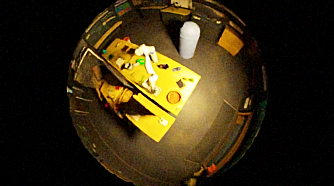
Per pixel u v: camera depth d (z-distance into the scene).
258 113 0.810
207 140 1.560
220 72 1.942
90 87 2.282
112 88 1.312
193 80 1.164
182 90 1.190
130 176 0.854
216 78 1.914
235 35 1.281
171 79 1.244
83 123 1.307
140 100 0.678
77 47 0.794
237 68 1.917
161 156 1.561
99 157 0.729
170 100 1.171
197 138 1.614
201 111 1.766
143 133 1.755
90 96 2.180
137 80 1.293
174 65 1.295
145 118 0.989
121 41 1.690
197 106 1.804
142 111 1.014
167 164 1.472
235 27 1.157
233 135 1.231
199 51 2.148
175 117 1.793
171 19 2.157
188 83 1.206
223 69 1.954
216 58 2.053
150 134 0.933
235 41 1.449
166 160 1.515
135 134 1.758
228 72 1.918
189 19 2.058
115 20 2.264
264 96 0.661
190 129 1.691
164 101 1.175
